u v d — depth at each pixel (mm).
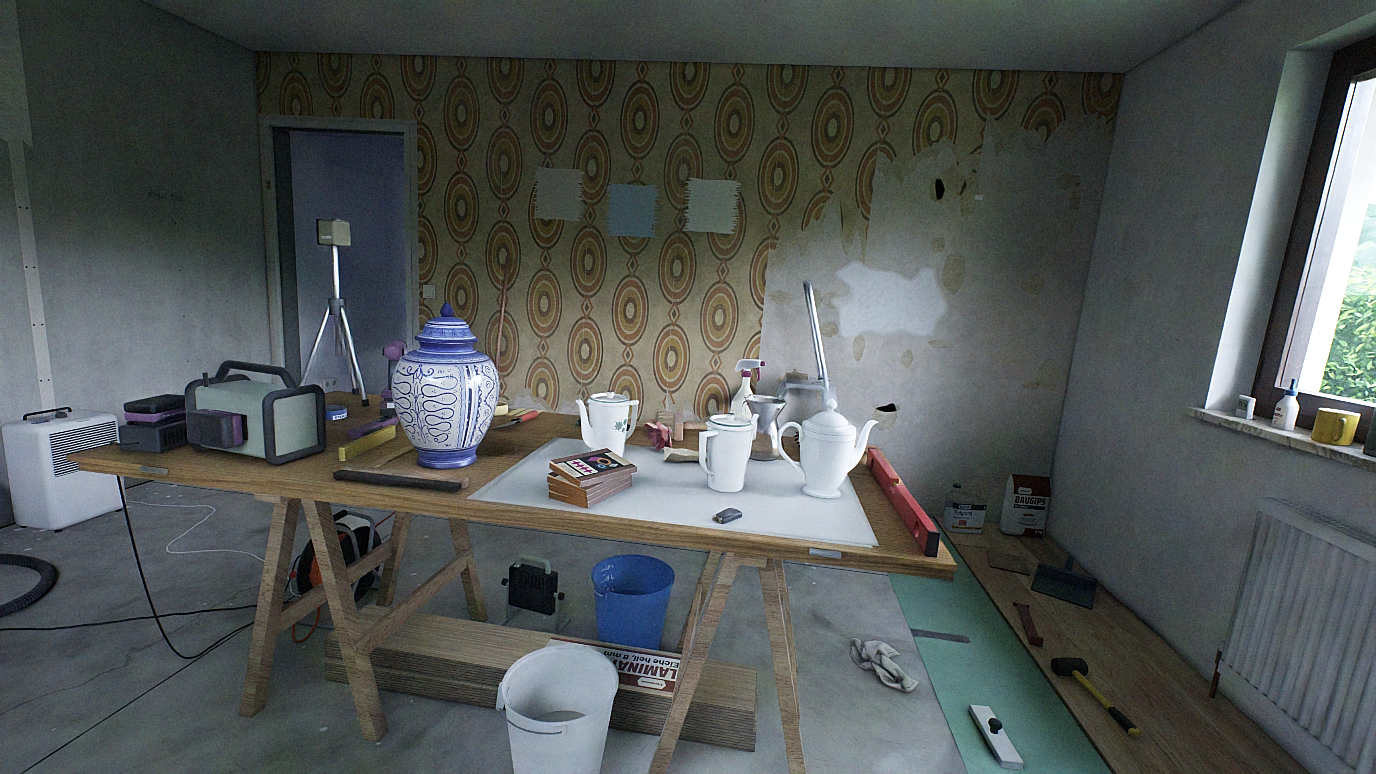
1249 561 1815
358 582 2114
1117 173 2899
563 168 3372
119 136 2833
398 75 3411
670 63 3200
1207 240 2253
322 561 1478
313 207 4134
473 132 3407
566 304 3503
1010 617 2366
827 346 3339
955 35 2641
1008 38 2634
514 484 1369
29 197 2514
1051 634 2265
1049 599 2534
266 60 3502
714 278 3360
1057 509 3172
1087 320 3048
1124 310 2738
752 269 3323
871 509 1373
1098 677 2021
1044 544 3114
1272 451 1884
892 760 1609
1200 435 2197
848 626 2238
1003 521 3209
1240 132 2139
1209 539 2108
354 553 2041
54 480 2482
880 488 1526
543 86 3311
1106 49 2675
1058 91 2973
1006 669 2040
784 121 3171
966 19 2484
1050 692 1935
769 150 3206
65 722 1541
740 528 1212
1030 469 3300
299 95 3511
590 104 3293
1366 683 1446
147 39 2916
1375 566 1451
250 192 3562
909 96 3068
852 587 2535
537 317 3541
